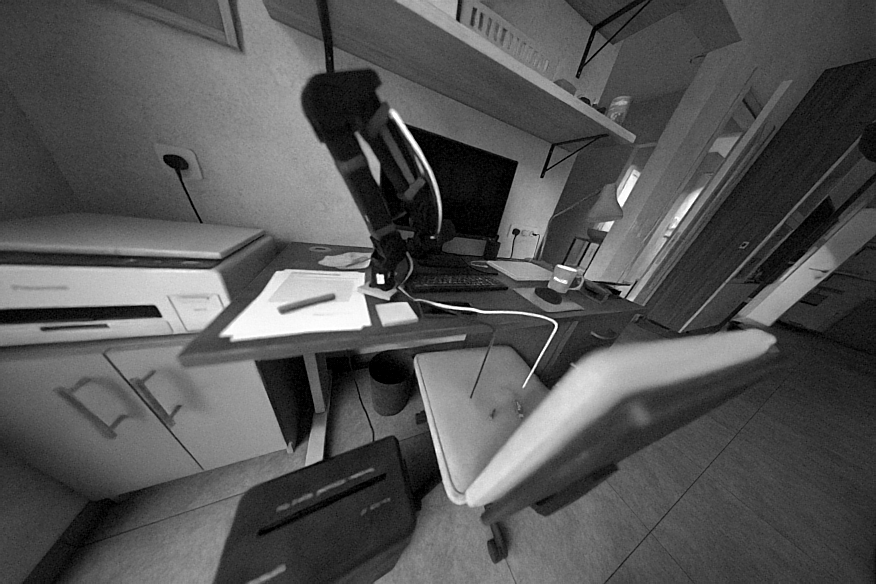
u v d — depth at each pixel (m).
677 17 1.535
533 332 0.866
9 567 0.417
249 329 0.324
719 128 1.384
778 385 1.858
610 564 0.661
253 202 0.688
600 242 1.850
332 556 0.343
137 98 0.507
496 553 0.607
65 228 0.421
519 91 0.625
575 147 0.979
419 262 0.780
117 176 0.554
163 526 0.568
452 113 0.777
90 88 0.477
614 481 0.887
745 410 1.464
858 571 0.759
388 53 0.569
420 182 0.427
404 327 0.406
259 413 0.598
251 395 0.557
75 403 0.377
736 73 1.215
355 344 0.358
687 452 1.077
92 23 0.441
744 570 0.706
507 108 0.741
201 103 0.548
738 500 0.908
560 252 3.624
